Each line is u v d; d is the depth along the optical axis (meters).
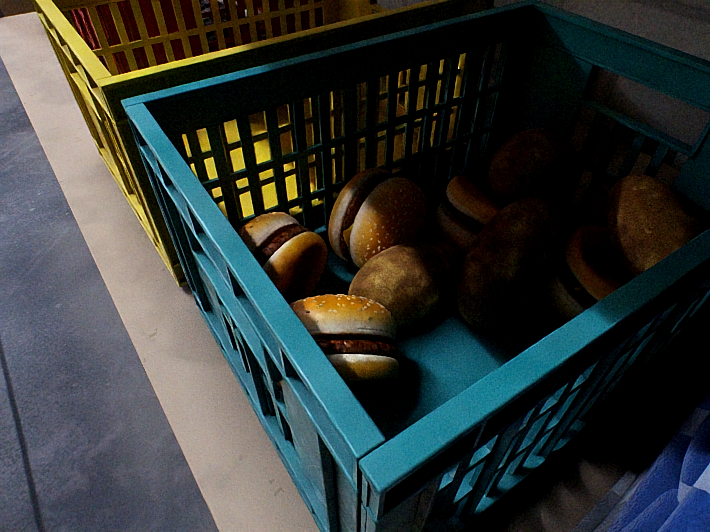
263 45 0.384
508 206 0.408
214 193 0.583
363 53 0.391
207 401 0.403
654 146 0.717
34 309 0.675
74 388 0.588
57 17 0.425
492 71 0.908
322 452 0.204
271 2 0.754
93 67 0.352
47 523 0.481
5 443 0.539
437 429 0.157
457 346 0.427
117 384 0.592
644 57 0.400
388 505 0.166
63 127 0.718
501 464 0.275
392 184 0.430
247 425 0.388
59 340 0.638
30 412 0.565
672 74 0.387
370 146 0.459
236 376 0.404
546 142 0.419
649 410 0.400
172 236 0.388
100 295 0.695
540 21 0.467
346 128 0.429
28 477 0.513
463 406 0.162
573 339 0.182
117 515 0.487
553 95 0.487
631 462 0.369
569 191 0.517
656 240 0.364
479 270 0.403
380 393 0.394
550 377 0.193
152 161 0.315
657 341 0.302
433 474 0.174
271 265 0.368
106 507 0.492
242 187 0.461
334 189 0.467
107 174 0.633
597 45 0.429
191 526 0.480
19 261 0.742
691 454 0.212
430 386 0.399
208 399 0.404
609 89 0.740
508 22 0.463
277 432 0.342
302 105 0.389
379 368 0.320
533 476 0.348
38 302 0.684
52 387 0.589
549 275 0.409
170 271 0.490
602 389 0.315
